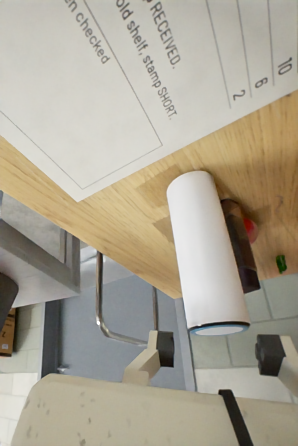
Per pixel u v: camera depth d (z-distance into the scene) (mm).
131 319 1810
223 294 191
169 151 220
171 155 226
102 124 199
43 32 144
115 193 275
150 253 398
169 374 1514
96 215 312
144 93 175
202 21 136
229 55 151
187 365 1294
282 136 202
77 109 188
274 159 224
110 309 1967
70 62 159
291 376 119
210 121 192
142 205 292
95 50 152
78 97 180
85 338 2065
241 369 1132
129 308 1847
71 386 137
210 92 172
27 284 538
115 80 168
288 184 251
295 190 258
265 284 1155
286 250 375
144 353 149
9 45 150
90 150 223
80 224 331
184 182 239
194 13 133
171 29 140
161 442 101
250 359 1118
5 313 515
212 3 129
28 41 148
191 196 230
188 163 233
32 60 158
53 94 178
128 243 372
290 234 335
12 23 140
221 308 188
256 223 315
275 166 231
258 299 1160
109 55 154
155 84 169
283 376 125
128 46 149
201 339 1292
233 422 95
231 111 184
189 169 240
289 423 91
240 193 267
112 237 358
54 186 268
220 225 215
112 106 185
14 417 2167
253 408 100
